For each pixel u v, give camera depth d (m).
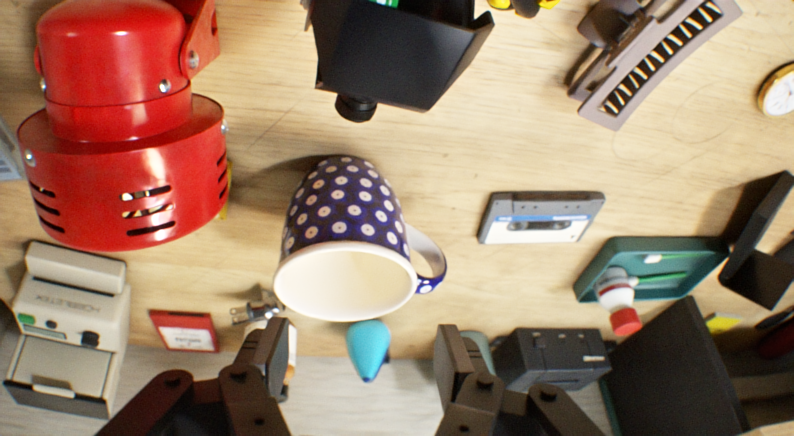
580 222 0.395
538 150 0.338
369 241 0.266
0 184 0.322
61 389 0.382
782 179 0.367
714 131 0.330
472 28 0.137
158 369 0.558
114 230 0.185
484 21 0.129
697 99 0.305
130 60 0.171
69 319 0.382
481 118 0.311
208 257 0.417
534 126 0.319
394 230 0.286
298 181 0.347
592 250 0.451
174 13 0.186
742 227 0.441
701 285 0.537
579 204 0.372
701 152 0.348
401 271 0.316
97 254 0.403
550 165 0.351
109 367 0.426
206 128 0.203
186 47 0.191
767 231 0.451
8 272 0.419
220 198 0.227
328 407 0.579
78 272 0.384
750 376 0.711
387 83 0.132
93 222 0.181
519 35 0.263
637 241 0.429
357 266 0.349
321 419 0.567
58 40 0.158
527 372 0.541
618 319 0.438
